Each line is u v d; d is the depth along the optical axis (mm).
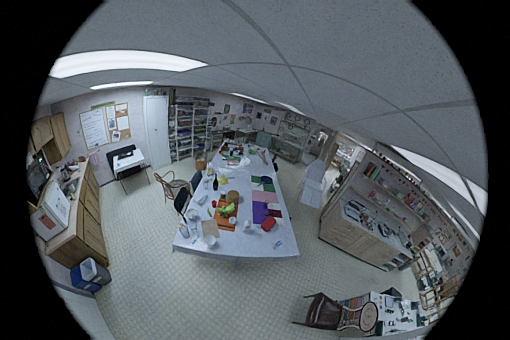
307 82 602
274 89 1214
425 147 266
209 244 1055
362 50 129
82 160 806
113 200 1451
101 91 744
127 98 1379
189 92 2739
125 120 1583
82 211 498
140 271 879
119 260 790
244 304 1050
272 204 1867
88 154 968
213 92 3444
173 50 326
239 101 4763
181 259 1330
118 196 1589
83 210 538
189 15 114
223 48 360
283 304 1108
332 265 1733
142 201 1823
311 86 650
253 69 642
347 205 1911
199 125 3440
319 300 870
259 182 2287
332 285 1369
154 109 1955
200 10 104
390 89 191
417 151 407
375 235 1450
